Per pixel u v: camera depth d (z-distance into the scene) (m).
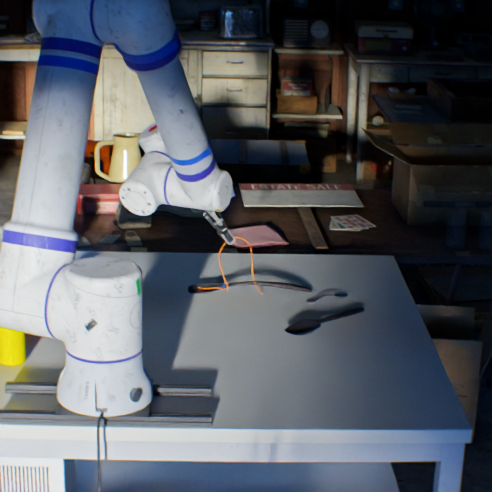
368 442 2.501
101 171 4.497
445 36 7.848
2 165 7.656
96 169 4.207
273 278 3.376
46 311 2.463
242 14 7.127
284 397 2.638
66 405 2.491
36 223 2.501
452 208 3.987
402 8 7.697
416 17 7.807
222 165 5.684
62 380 2.512
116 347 2.448
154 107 2.685
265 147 6.004
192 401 2.609
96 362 2.451
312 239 3.763
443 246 3.786
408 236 3.877
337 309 3.156
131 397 2.476
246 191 4.261
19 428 2.476
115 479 3.364
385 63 7.130
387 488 3.344
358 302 3.208
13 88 7.872
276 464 3.472
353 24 7.812
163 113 2.689
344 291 3.287
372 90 7.945
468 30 7.839
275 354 2.865
